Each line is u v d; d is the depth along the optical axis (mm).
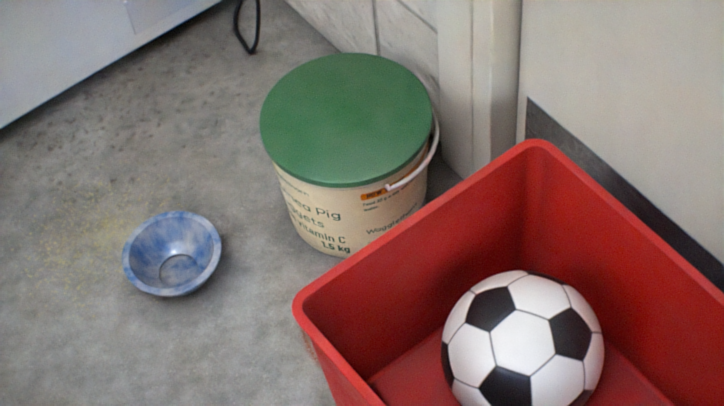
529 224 1372
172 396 1372
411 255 1247
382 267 1224
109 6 1568
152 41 1726
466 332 1217
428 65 1462
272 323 1425
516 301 1207
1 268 1495
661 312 1239
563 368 1190
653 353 1301
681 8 1021
